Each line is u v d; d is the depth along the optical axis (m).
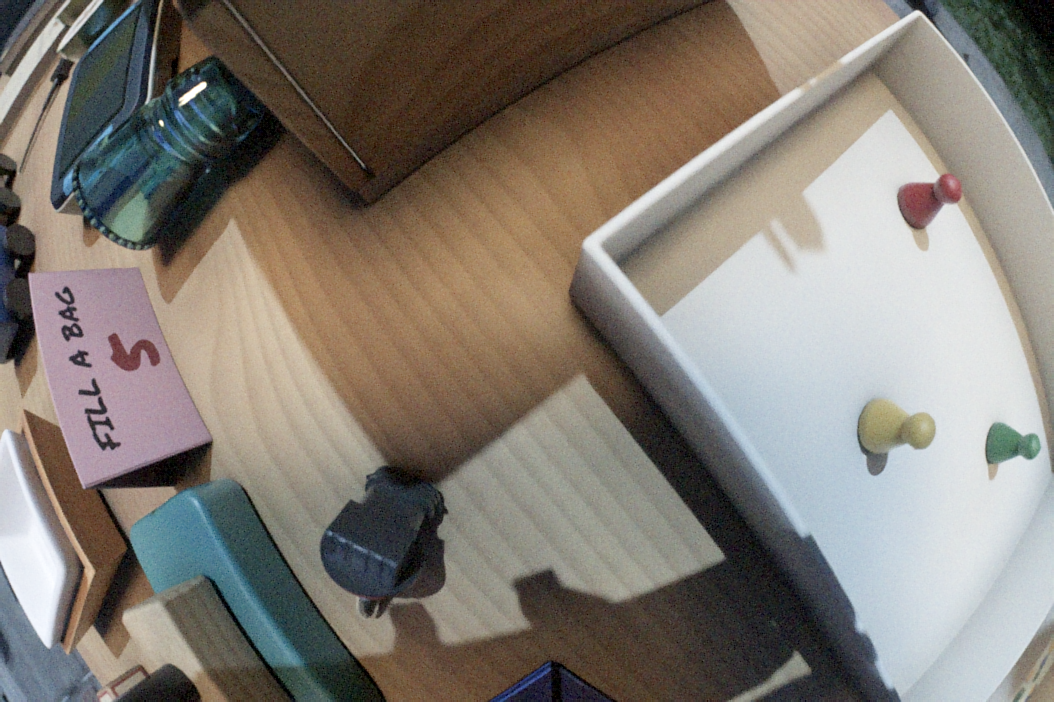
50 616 0.082
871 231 0.129
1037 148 0.856
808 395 0.126
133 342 0.123
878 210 0.129
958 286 0.126
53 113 0.160
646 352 0.098
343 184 0.140
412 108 0.108
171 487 0.135
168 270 0.141
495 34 0.099
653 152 0.136
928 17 0.902
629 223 0.084
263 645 0.102
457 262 0.136
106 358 0.108
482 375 0.133
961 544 0.117
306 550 0.131
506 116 0.139
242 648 0.095
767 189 0.131
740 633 0.124
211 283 0.139
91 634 0.131
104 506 0.132
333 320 0.136
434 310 0.135
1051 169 0.846
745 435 0.080
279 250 0.139
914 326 0.126
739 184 0.132
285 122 0.081
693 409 0.094
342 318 0.136
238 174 0.142
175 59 0.152
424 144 0.129
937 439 0.122
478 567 0.129
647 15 0.131
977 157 0.107
